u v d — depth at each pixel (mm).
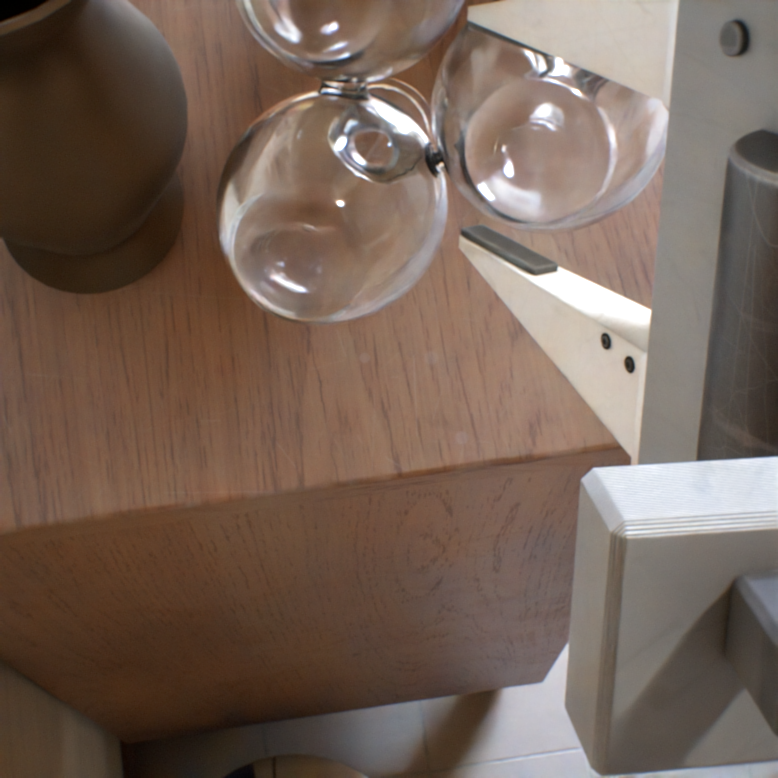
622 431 364
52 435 718
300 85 770
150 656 1092
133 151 630
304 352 731
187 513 718
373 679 1345
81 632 980
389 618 1087
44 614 916
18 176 617
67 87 592
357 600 1011
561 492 819
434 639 1196
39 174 616
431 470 716
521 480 784
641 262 745
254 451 717
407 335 733
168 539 793
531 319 390
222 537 806
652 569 195
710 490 200
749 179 266
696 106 298
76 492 711
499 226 749
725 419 282
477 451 718
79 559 806
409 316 736
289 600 980
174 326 734
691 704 204
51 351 730
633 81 338
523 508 840
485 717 1617
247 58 774
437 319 736
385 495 773
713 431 286
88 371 727
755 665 191
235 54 774
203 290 739
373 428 721
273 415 722
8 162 612
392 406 724
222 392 725
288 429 720
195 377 727
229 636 1064
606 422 369
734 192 271
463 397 725
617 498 198
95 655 1059
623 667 200
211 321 735
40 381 726
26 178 618
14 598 867
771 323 269
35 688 1176
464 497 800
